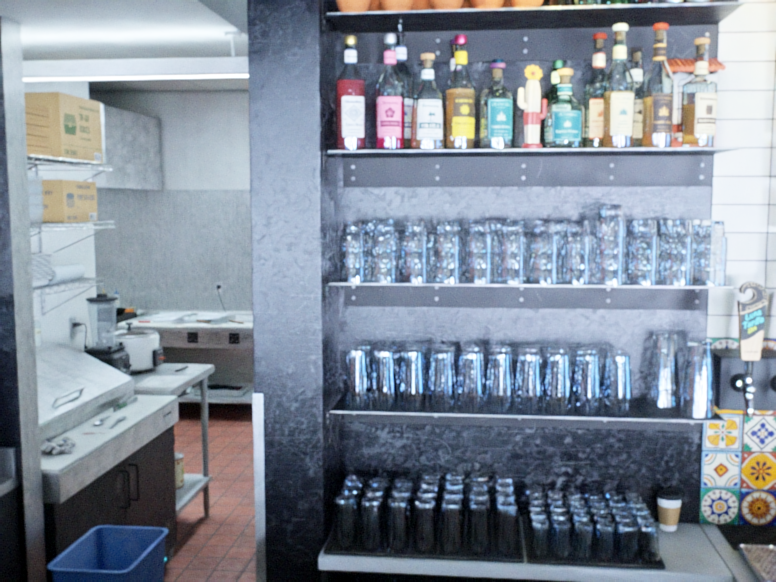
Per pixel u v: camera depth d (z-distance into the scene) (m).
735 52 2.314
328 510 2.381
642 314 2.424
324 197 2.270
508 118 2.198
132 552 3.218
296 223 2.232
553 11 2.156
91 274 4.957
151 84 7.082
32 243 4.306
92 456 3.314
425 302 2.483
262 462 2.310
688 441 2.448
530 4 2.156
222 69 2.994
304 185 2.219
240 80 6.859
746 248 2.366
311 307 2.251
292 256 2.242
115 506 3.586
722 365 2.278
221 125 7.459
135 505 3.793
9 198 2.806
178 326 6.845
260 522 2.330
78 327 4.805
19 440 2.894
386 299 2.495
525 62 2.385
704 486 2.448
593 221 2.411
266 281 2.257
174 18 2.778
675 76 2.297
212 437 6.744
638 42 2.341
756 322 2.179
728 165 2.348
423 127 2.202
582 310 2.441
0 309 2.851
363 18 2.235
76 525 3.242
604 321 2.438
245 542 4.639
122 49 3.327
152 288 7.684
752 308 2.176
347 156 2.406
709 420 2.196
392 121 2.216
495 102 2.186
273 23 2.183
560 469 2.498
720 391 2.286
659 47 2.144
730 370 2.277
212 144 7.486
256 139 2.220
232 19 2.885
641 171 2.377
